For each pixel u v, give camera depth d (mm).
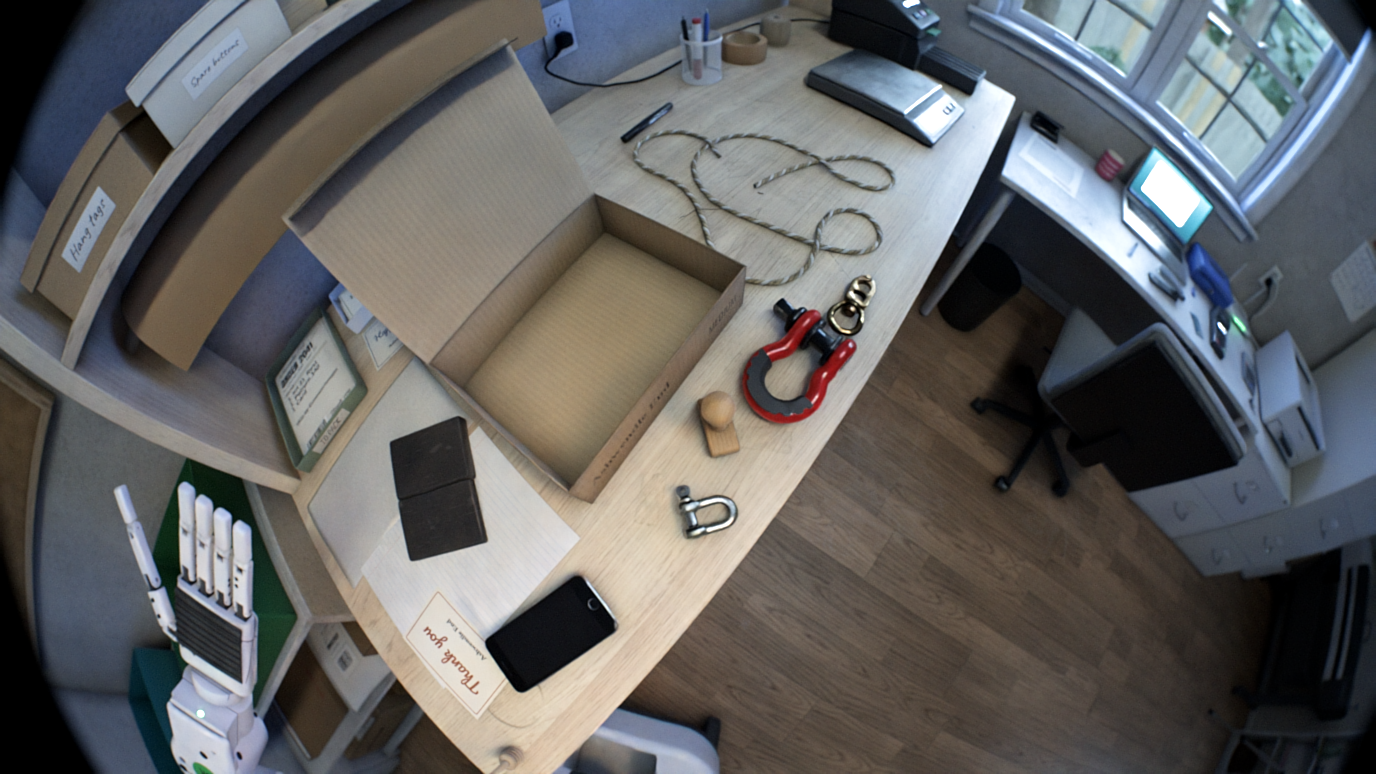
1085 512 1214
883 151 631
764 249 530
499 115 344
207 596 119
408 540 361
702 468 417
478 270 395
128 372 126
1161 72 597
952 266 1279
